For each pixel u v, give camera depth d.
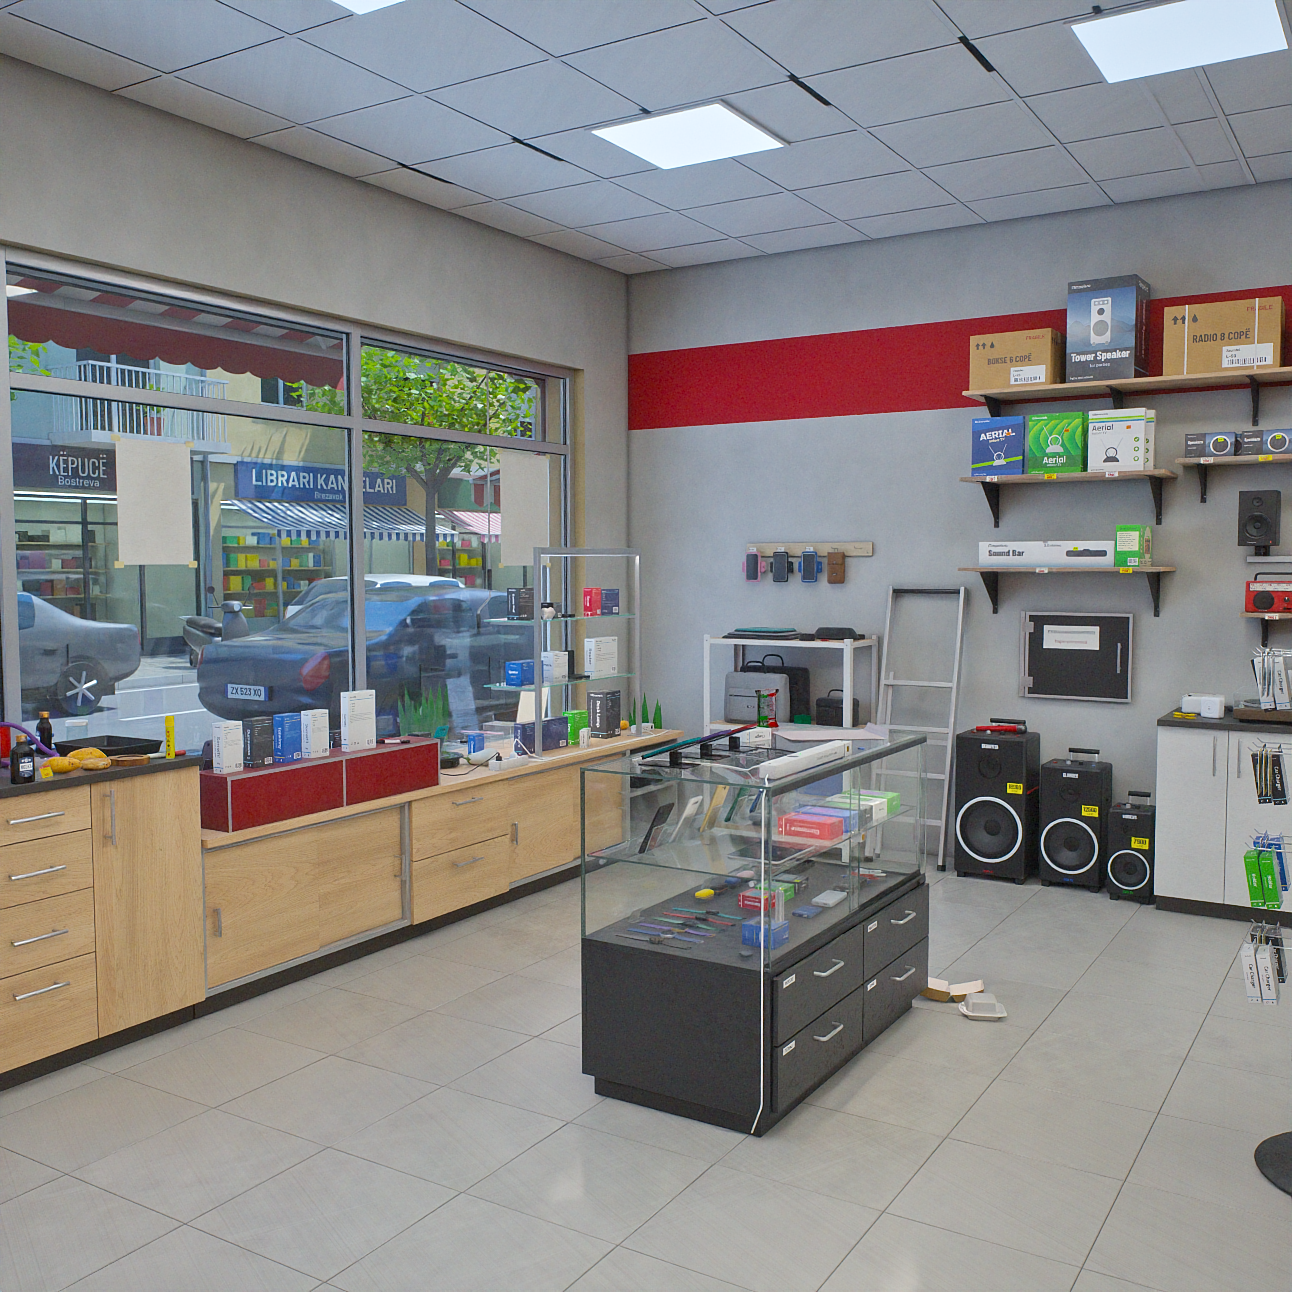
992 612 6.351
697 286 7.131
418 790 5.064
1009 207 5.989
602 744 6.323
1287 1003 4.377
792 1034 3.390
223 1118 3.495
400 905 5.065
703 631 7.240
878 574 6.659
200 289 4.925
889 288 6.537
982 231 6.267
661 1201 3.036
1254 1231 2.892
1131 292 5.631
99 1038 3.946
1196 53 4.144
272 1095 3.647
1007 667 6.327
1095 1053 3.938
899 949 4.069
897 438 6.561
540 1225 2.927
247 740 4.455
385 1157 3.264
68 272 4.450
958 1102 3.585
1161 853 5.469
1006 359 5.941
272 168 5.118
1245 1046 3.993
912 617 6.574
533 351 6.632
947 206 5.962
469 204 5.913
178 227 4.748
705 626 7.231
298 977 4.640
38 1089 3.692
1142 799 6.022
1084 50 4.119
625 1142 3.344
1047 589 6.200
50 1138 3.378
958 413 6.384
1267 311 5.355
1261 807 5.250
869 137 4.986
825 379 6.754
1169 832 5.447
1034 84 4.444
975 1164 3.217
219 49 4.120
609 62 4.235
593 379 7.111
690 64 4.254
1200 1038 4.061
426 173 5.470
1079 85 4.455
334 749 4.894
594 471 7.149
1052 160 5.286
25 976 3.660
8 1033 3.621
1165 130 4.921
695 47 4.113
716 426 7.119
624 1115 3.507
